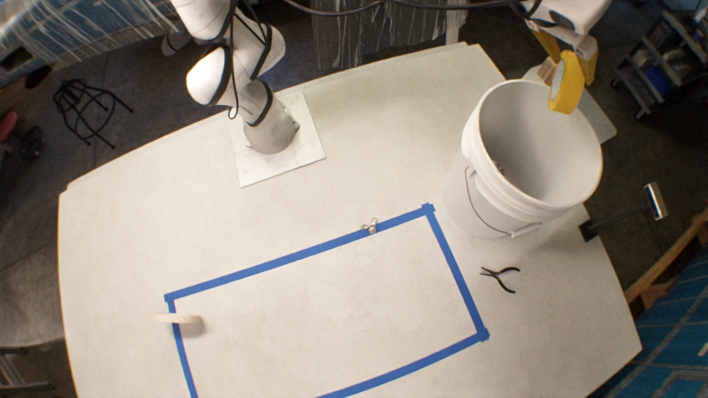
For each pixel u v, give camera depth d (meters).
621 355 0.669
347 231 0.847
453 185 0.754
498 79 1.035
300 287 0.795
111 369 0.696
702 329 0.614
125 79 2.182
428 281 0.791
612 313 0.720
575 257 0.792
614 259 1.527
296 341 0.743
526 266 0.792
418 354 0.723
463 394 0.677
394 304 0.773
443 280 0.790
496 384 0.680
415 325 0.751
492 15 2.304
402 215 0.859
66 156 1.926
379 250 0.826
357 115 0.984
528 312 0.745
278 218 0.866
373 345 0.736
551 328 0.724
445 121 0.969
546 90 0.596
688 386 0.457
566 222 0.833
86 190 0.921
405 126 0.965
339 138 0.955
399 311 0.765
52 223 1.713
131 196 0.905
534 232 0.827
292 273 0.809
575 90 0.400
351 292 0.787
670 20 1.213
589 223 0.816
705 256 1.033
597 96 1.982
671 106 1.971
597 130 1.773
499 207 0.581
